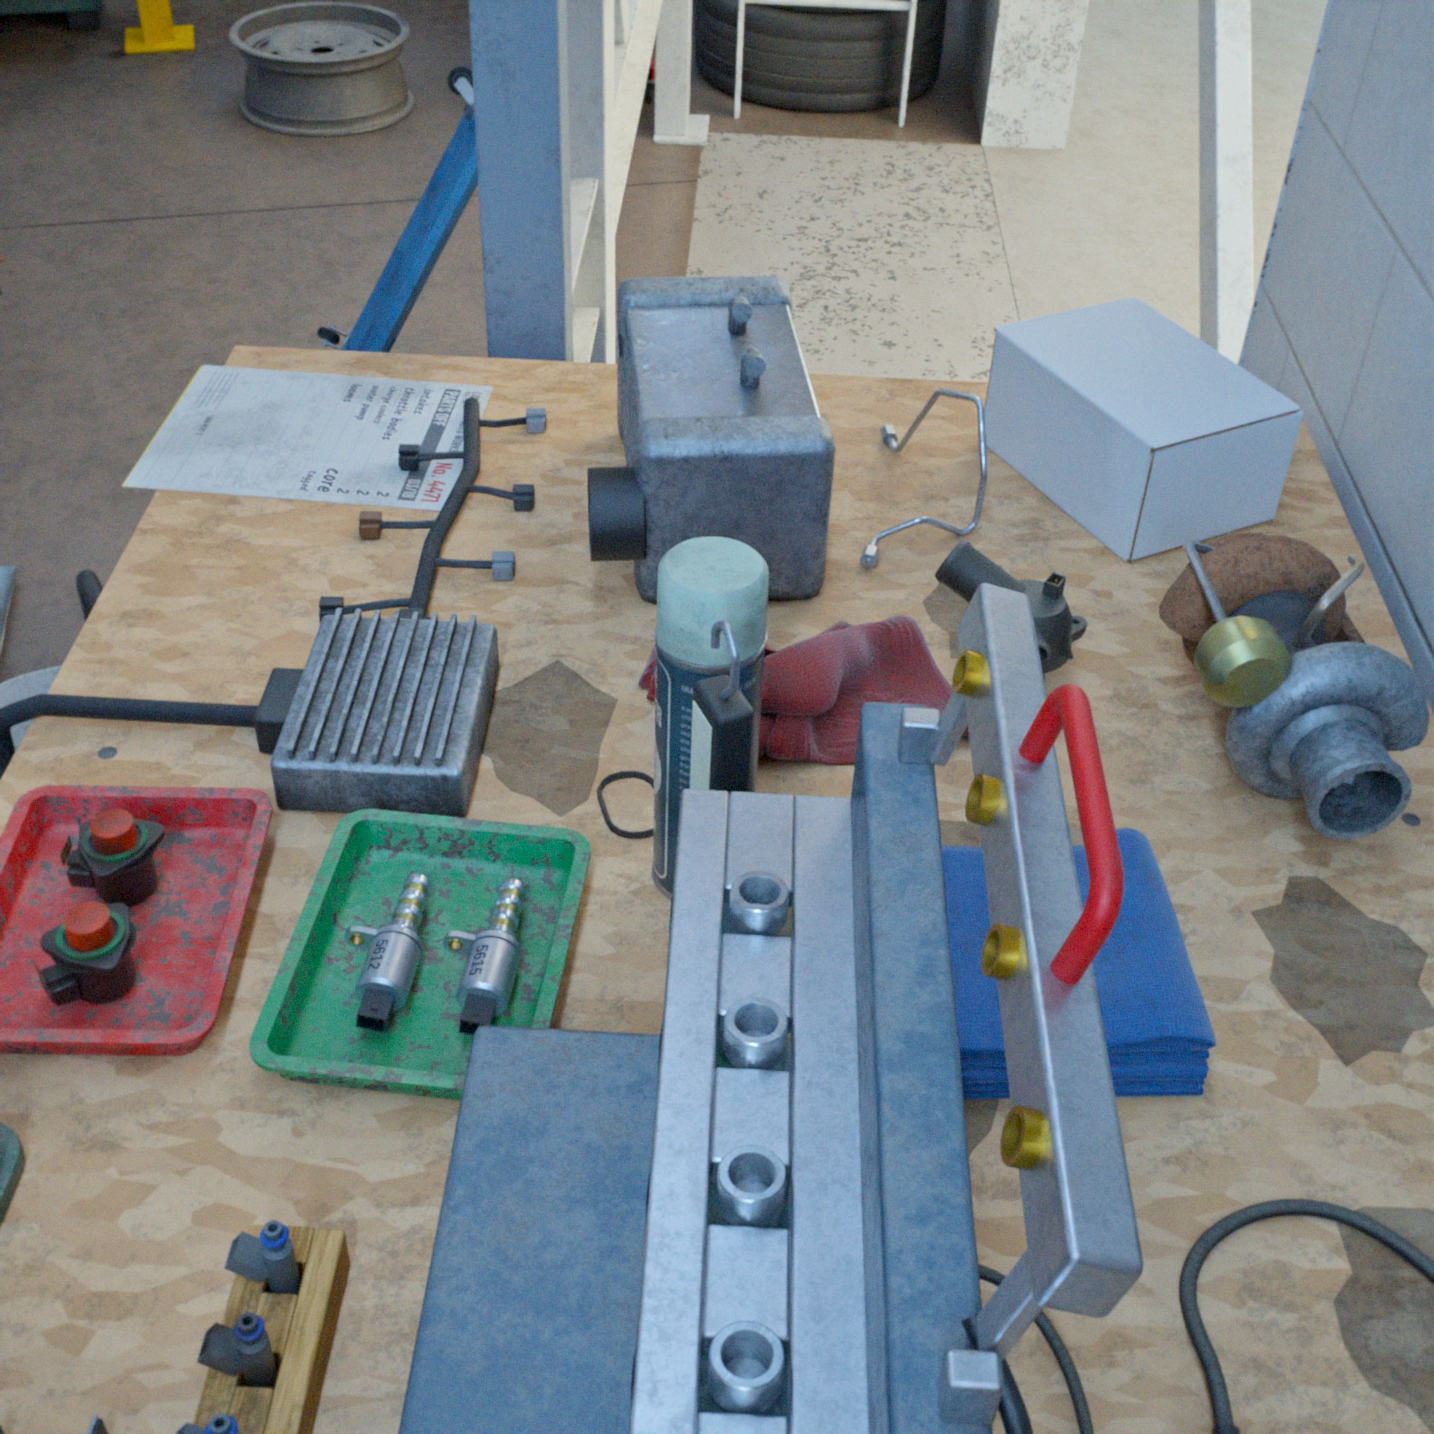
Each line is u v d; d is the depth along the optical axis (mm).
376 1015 1007
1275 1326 898
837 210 4004
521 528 1448
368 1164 957
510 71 1566
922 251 3848
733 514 1314
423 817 1129
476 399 1581
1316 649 1124
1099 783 531
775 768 1224
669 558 989
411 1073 968
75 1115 975
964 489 1519
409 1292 897
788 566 1350
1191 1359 882
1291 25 5159
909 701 1282
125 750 1216
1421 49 1467
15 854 1099
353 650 1239
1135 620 1377
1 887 1077
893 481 1526
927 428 1599
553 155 1614
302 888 1118
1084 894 1061
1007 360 1510
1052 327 1519
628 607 1367
